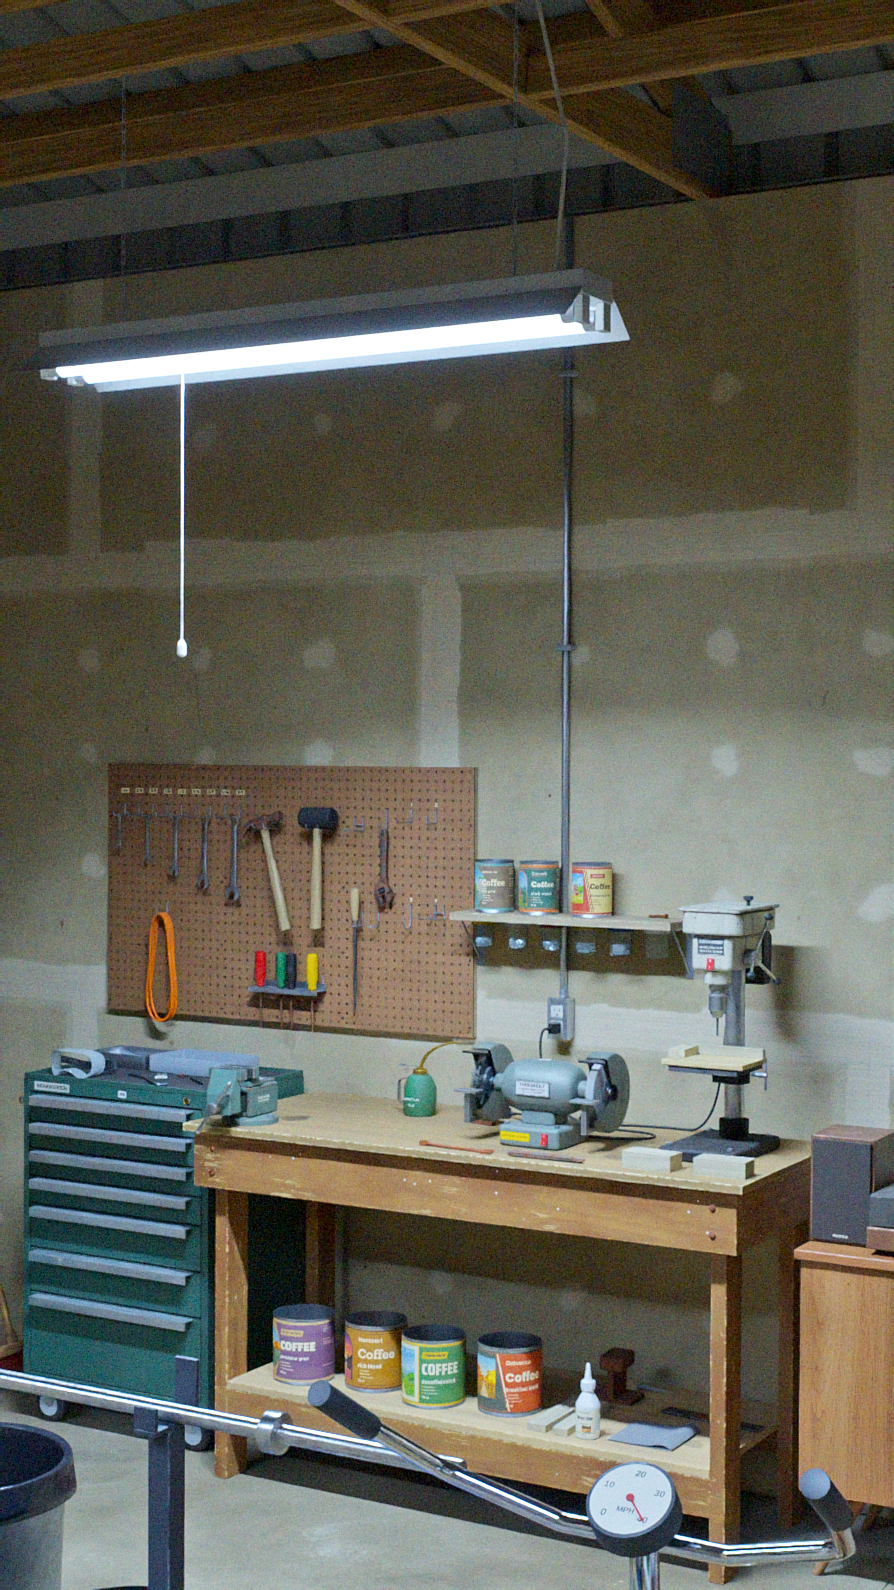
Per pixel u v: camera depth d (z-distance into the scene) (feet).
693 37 14.258
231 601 20.078
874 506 16.985
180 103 19.179
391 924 19.171
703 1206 15.628
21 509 21.323
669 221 17.820
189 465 20.294
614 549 18.114
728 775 17.634
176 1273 18.471
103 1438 19.000
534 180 18.969
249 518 19.962
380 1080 19.345
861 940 17.092
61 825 21.131
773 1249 17.501
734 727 17.601
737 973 16.777
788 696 17.366
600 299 12.728
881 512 16.958
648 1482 7.722
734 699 17.598
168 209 20.934
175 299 20.346
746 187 17.968
